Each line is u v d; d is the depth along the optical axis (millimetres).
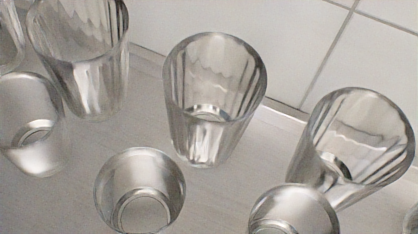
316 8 350
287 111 470
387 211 465
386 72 378
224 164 473
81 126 479
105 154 468
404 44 345
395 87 389
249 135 488
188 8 410
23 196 444
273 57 420
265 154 481
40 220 436
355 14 340
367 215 461
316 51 390
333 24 357
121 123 483
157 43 475
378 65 375
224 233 443
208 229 444
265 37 401
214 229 444
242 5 379
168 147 476
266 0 364
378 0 321
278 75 439
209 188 461
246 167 473
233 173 469
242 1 376
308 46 389
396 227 458
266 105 471
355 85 407
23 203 441
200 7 402
